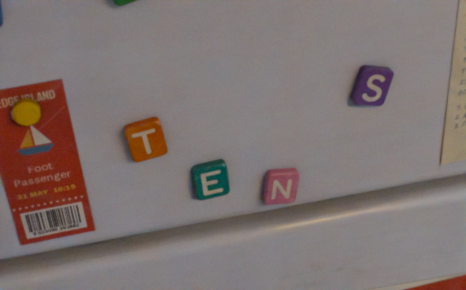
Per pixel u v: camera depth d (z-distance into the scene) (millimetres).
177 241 596
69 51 477
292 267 634
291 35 511
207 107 526
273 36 508
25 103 482
